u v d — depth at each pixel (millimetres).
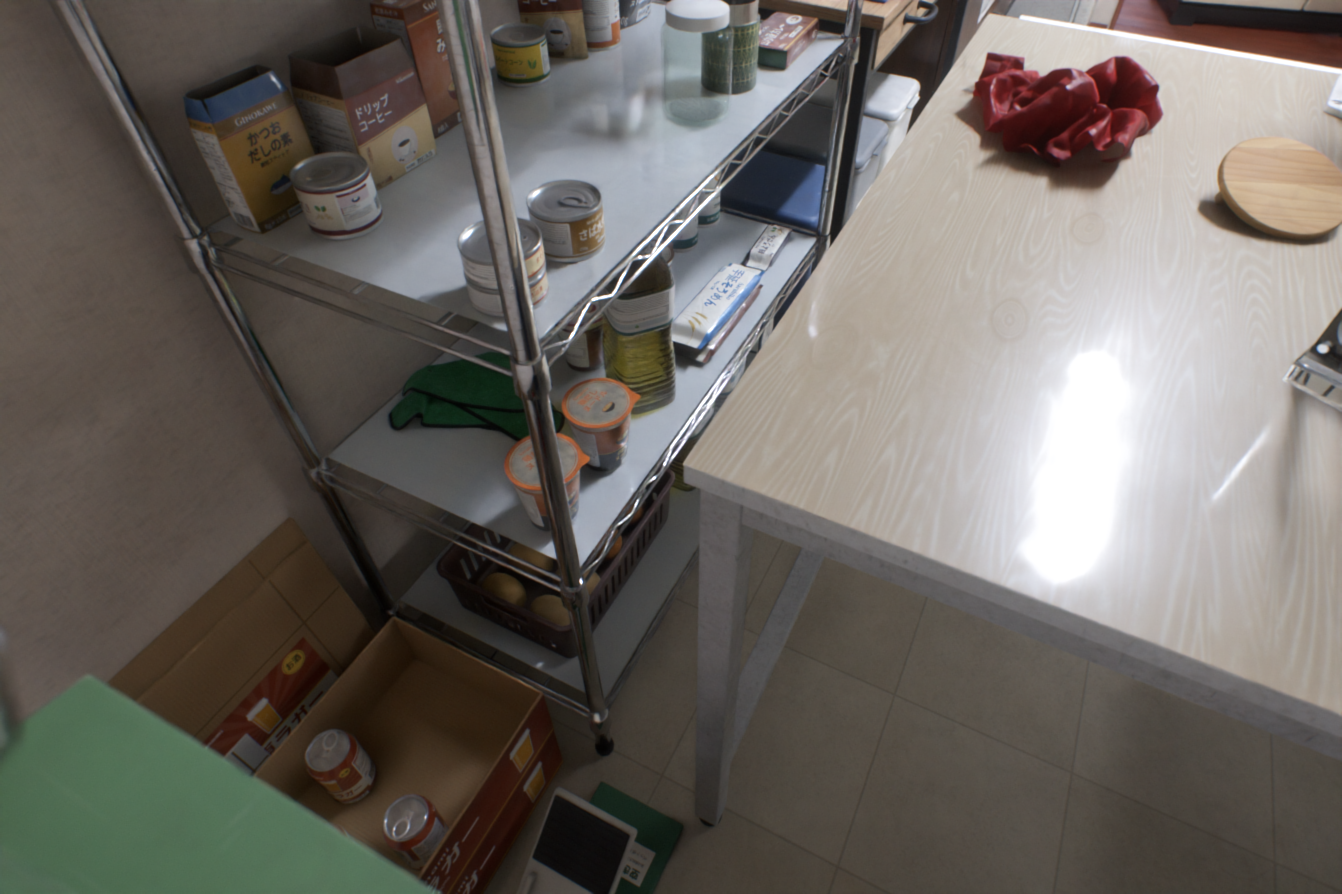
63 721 199
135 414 823
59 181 689
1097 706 1356
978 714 1341
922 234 833
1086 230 847
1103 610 514
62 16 629
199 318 853
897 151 966
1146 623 508
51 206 690
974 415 640
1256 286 780
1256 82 1148
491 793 1033
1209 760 1295
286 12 828
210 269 804
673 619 1456
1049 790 1255
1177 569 538
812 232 1490
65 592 817
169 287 811
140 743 196
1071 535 556
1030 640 1443
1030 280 778
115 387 794
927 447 614
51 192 686
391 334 1133
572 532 851
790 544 1582
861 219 851
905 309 739
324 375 1043
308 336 997
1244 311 750
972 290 763
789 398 649
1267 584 531
